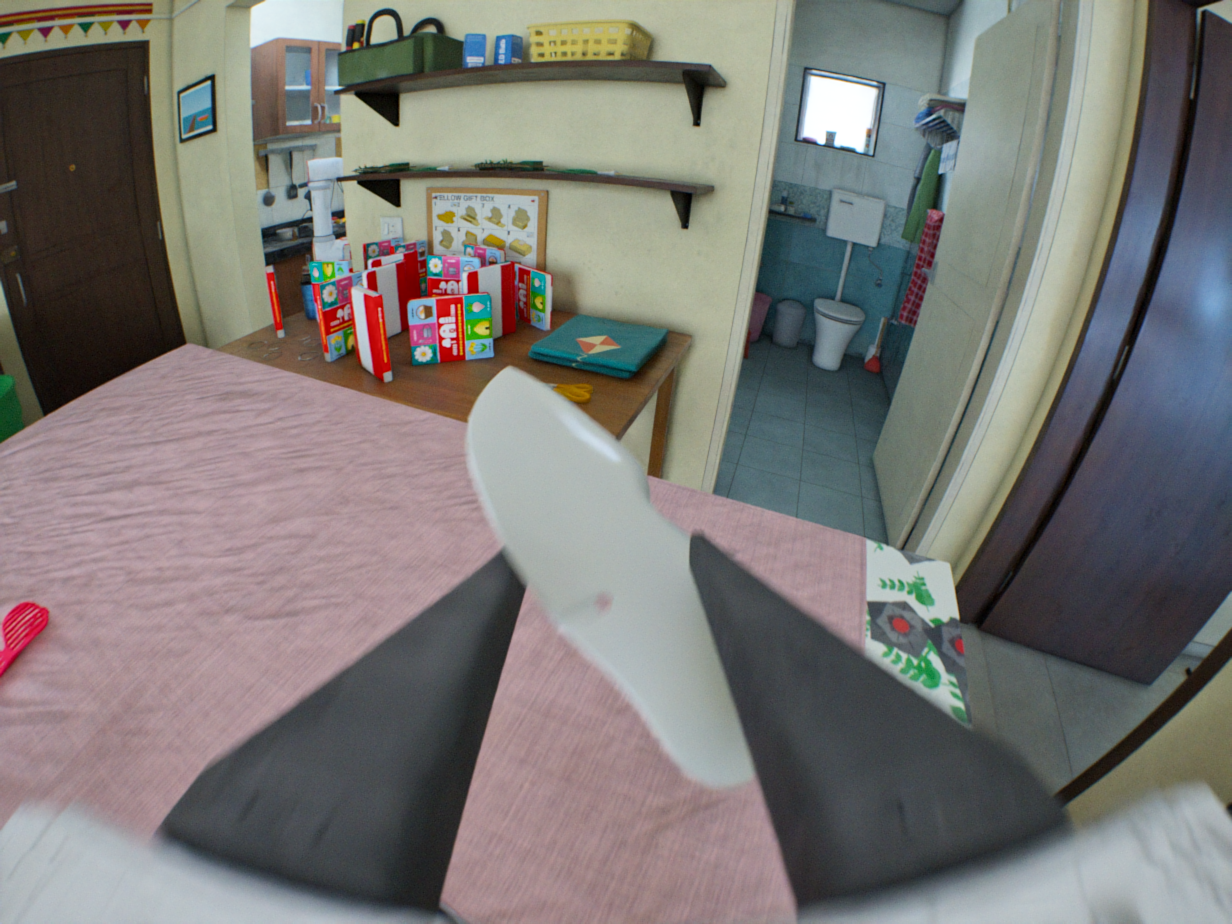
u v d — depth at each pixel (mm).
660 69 1006
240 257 2073
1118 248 857
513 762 356
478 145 1451
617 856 299
